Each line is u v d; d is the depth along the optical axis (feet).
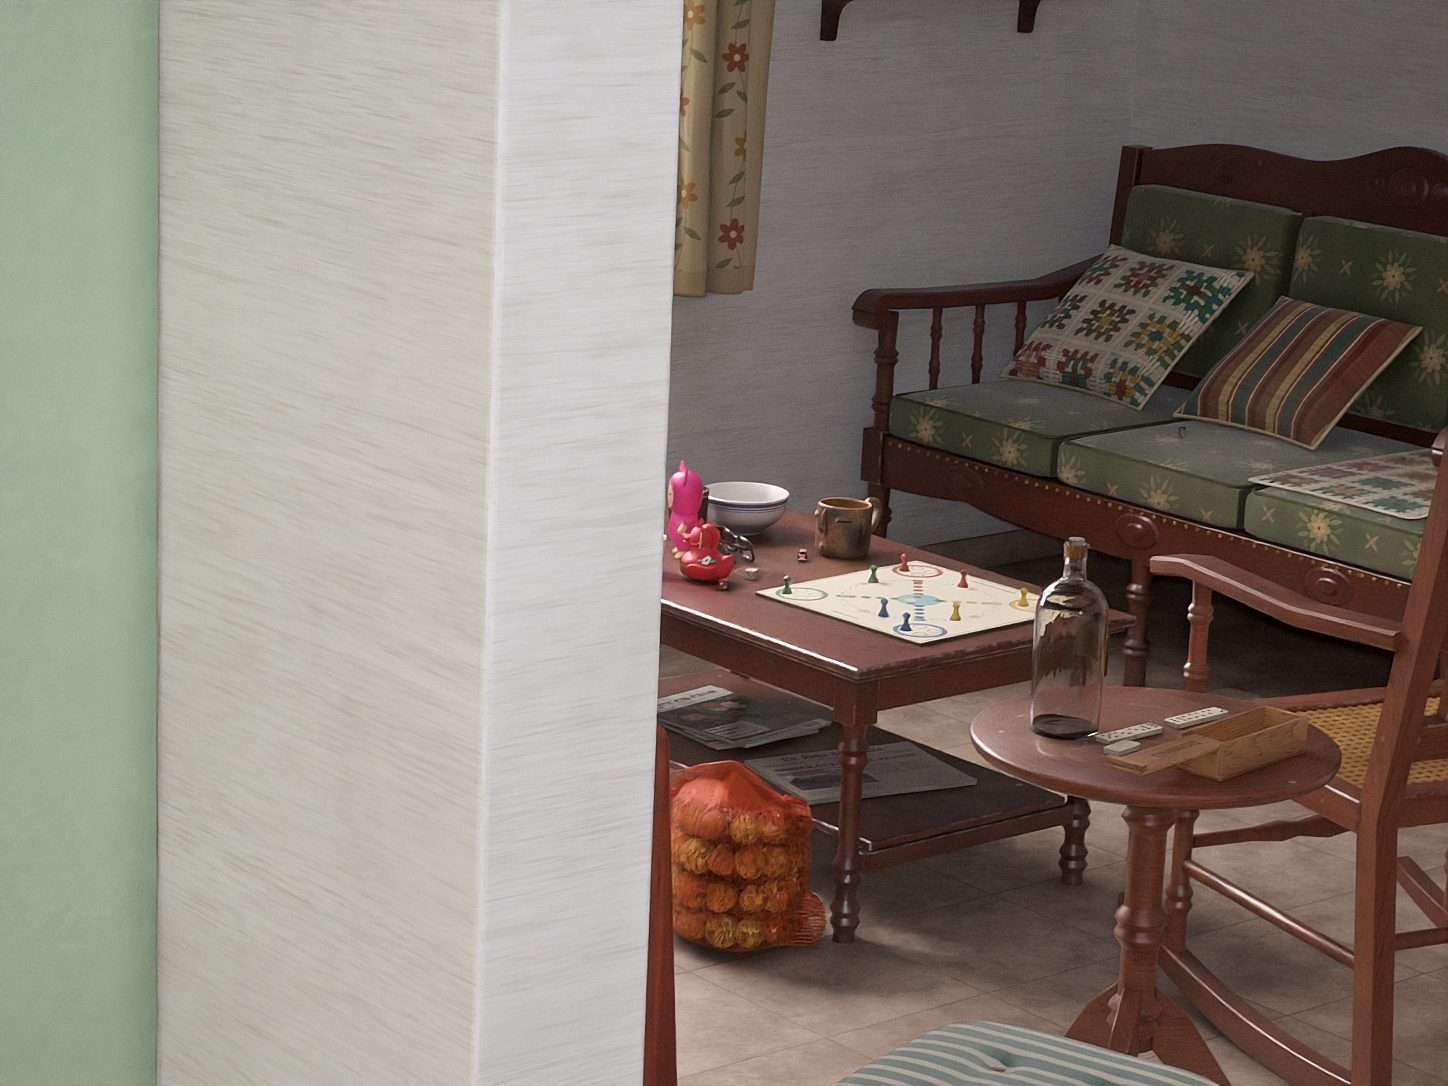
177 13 8.231
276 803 8.318
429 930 7.870
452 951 7.807
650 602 7.831
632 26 7.456
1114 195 24.597
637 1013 8.071
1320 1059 15.401
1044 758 13.902
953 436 22.618
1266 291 23.056
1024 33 23.705
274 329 8.068
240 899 8.504
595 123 7.448
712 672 19.827
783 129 22.516
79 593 8.467
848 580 18.085
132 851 8.723
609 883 7.931
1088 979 16.690
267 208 8.028
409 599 7.769
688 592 17.781
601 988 7.983
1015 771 13.819
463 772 7.687
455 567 7.614
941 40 23.232
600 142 7.467
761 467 23.012
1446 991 16.728
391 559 7.806
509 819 7.703
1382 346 21.948
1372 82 22.830
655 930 8.341
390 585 7.822
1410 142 22.647
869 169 23.065
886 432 23.132
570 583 7.671
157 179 8.363
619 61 7.454
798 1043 15.751
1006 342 24.220
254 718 8.349
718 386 22.624
